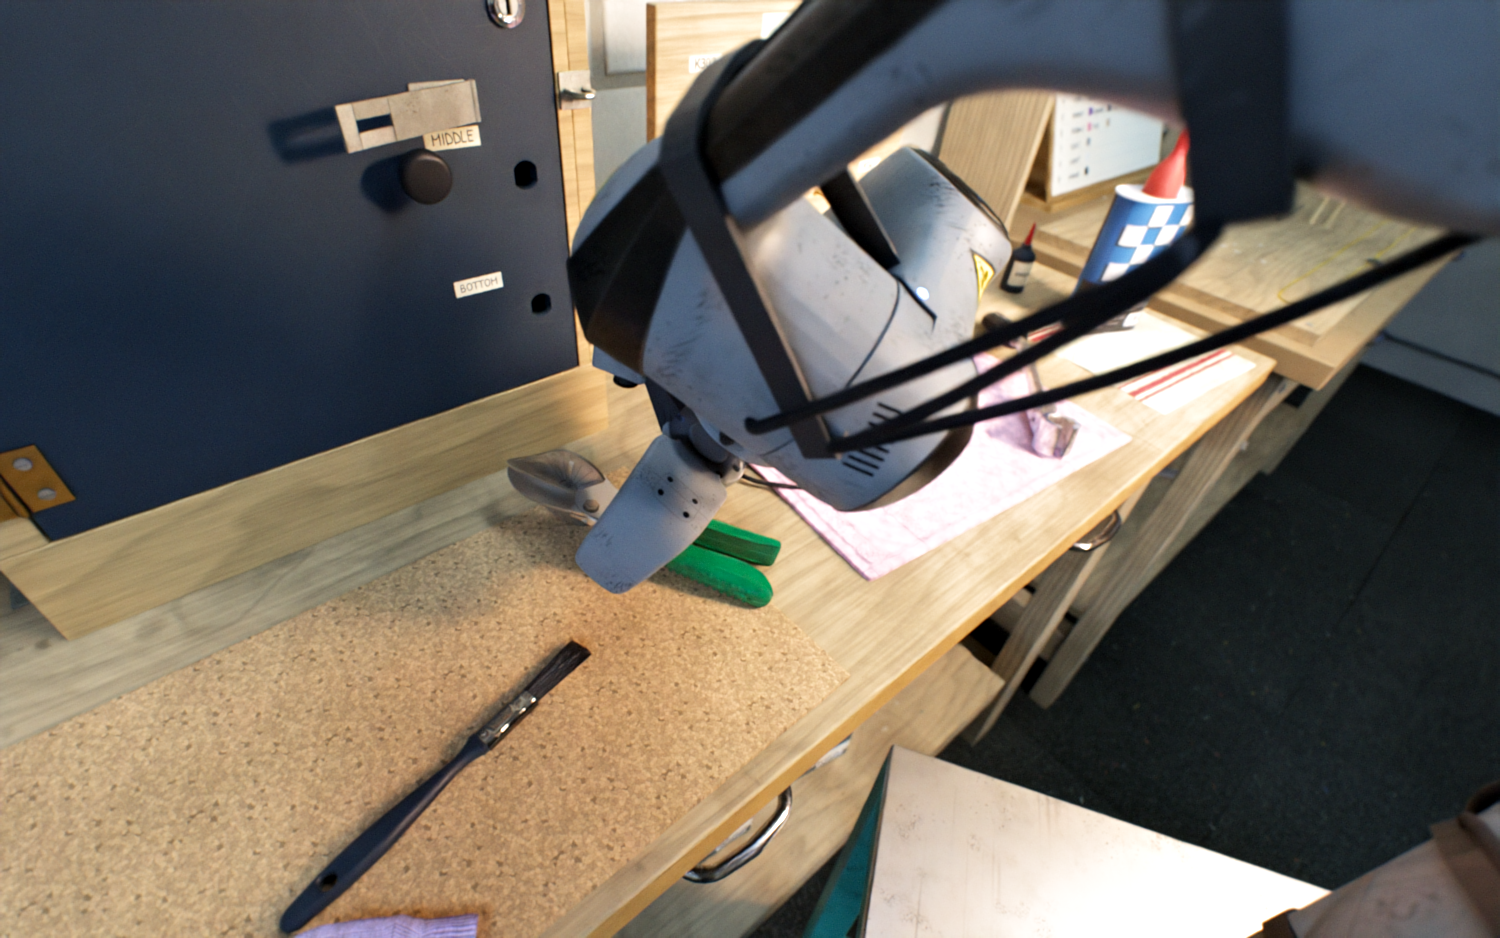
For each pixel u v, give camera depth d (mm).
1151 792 1334
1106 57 128
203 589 466
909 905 516
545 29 411
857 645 468
